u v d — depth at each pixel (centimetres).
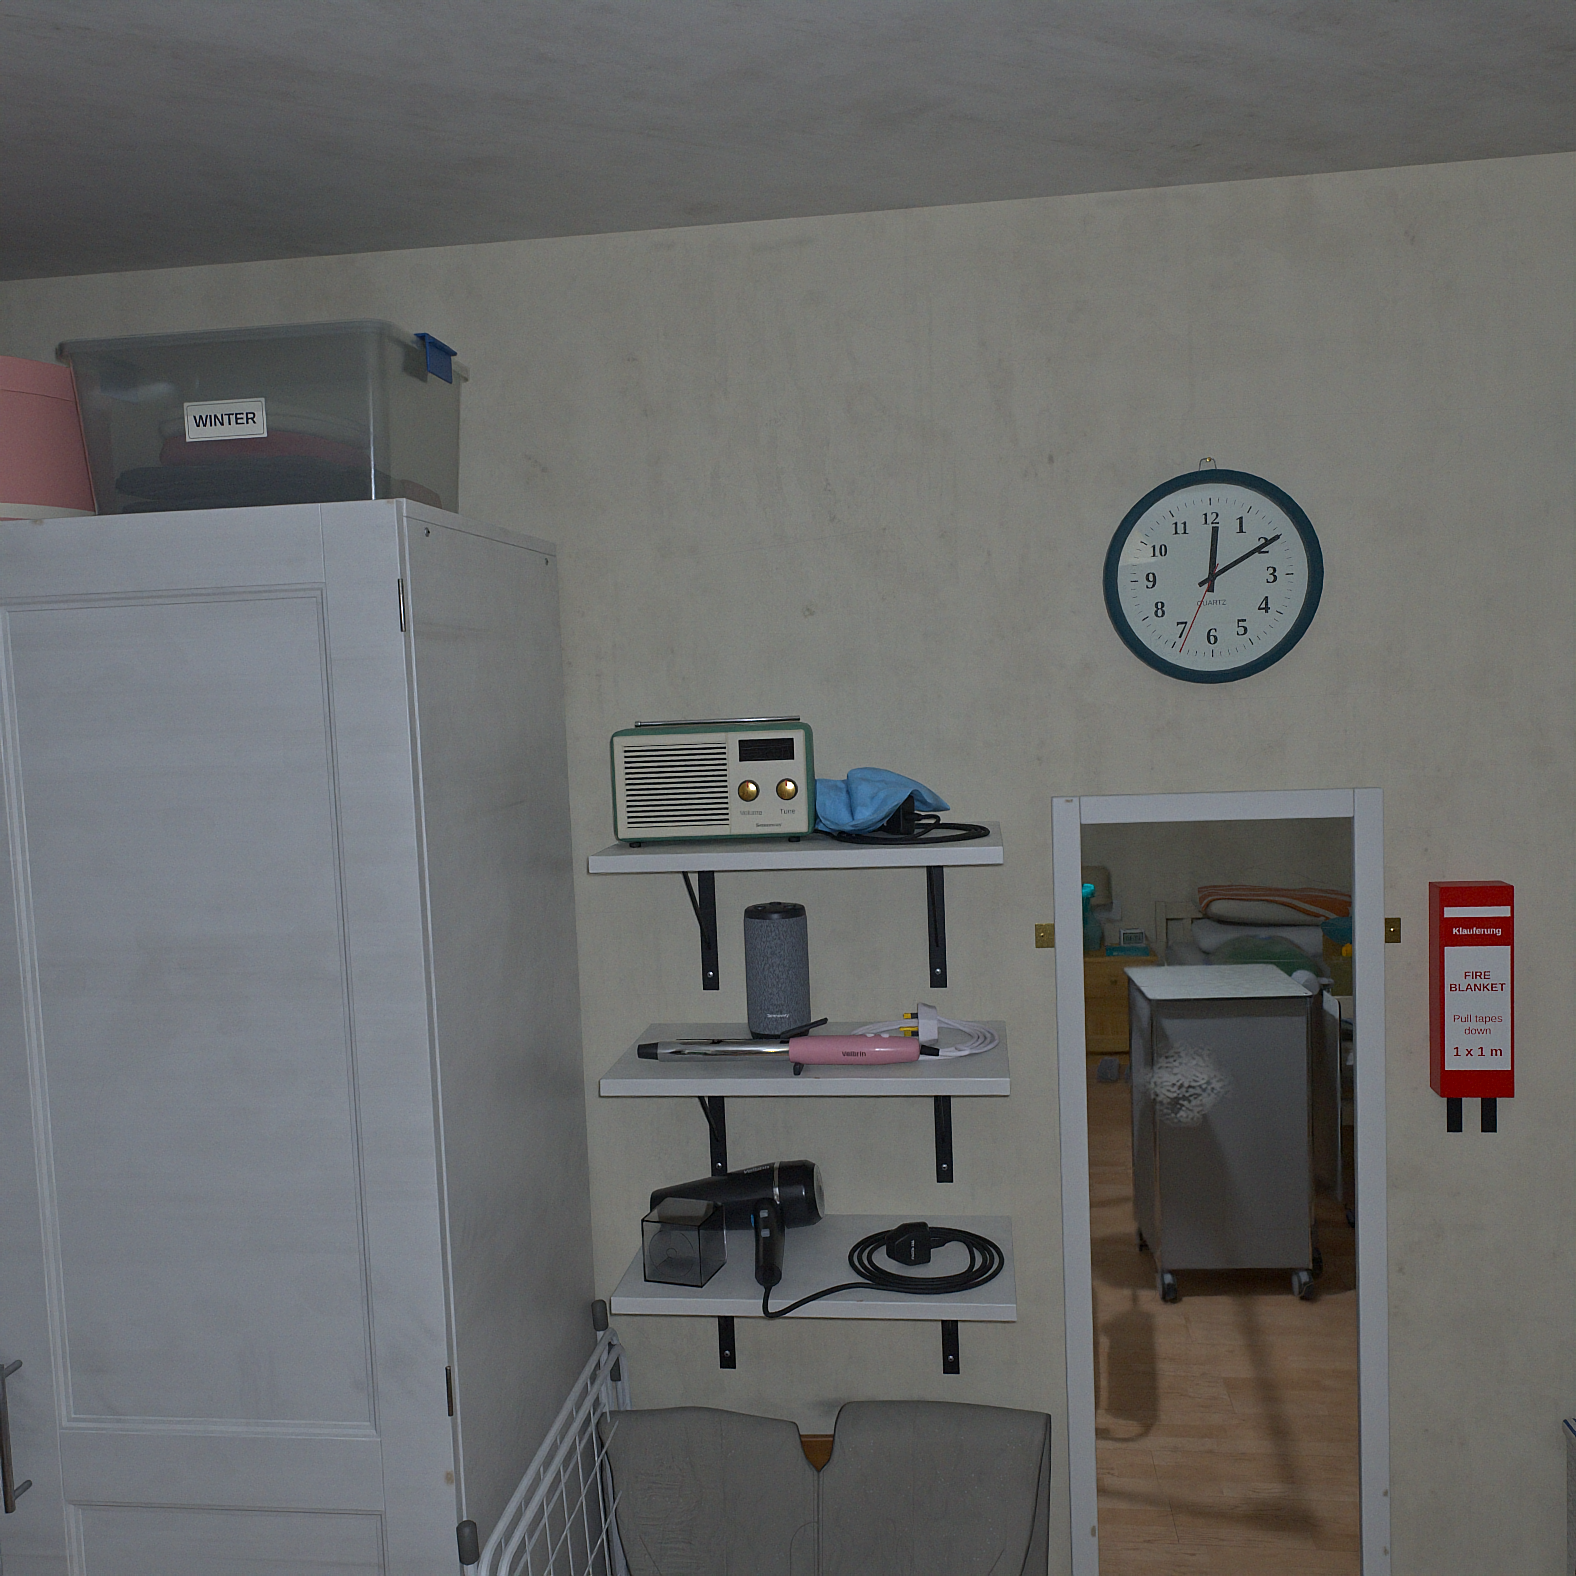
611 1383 193.9
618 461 187.9
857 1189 192.1
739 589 187.3
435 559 145.5
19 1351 149.0
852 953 189.4
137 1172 146.5
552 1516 174.5
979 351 180.9
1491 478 174.5
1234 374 177.2
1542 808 176.9
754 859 162.5
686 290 184.9
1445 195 172.5
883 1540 186.1
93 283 195.0
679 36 129.9
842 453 184.1
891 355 182.3
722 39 130.8
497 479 190.2
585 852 192.9
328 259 190.6
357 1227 143.8
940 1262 175.4
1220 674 176.6
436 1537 144.8
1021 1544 182.8
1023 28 131.1
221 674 140.8
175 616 140.9
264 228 178.5
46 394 162.9
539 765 177.8
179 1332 147.4
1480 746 177.2
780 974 179.3
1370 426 175.7
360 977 140.8
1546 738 176.2
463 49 130.8
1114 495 180.2
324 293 191.0
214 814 142.1
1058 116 152.4
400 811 138.8
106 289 194.8
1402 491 175.9
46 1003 146.2
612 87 140.4
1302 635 175.3
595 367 187.2
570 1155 186.2
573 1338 185.2
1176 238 176.7
